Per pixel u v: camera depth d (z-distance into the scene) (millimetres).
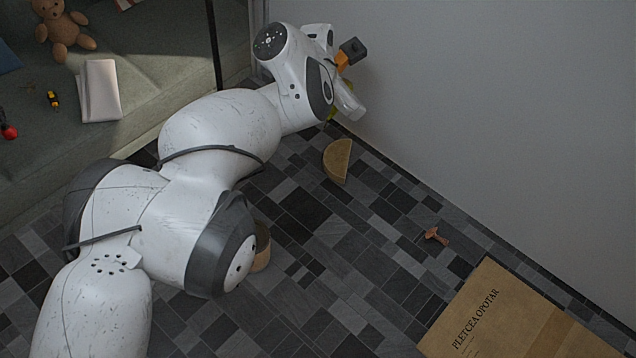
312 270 1109
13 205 1577
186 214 485
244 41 1983
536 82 867
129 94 1752
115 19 1965
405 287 1100
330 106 821
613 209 919
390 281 1105
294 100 792
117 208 488
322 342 1019
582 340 1052
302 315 1049
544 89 865
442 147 1135
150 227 480
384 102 1179
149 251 481
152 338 1003
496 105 957
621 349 1051
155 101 1788
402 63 1060
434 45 971
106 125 1688
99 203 494
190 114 514
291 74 784
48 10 1684
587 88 810
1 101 1683
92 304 432
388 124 1219
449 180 1189
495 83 927
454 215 1216
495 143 1018
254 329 1026
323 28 909
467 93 988
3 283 1050
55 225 1134
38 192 1623
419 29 973
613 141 836
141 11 2003
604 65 769
